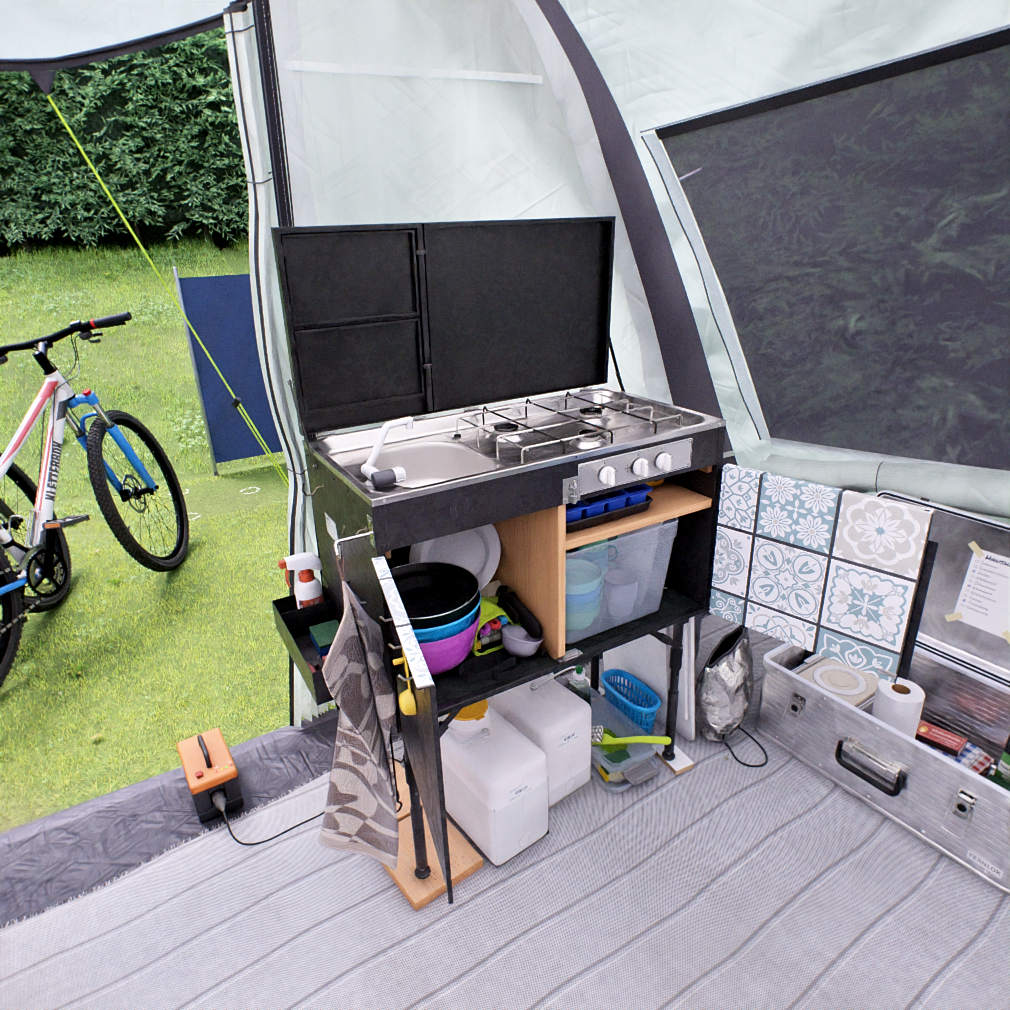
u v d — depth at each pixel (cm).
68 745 205.8
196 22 177.3
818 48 138.3
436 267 151.3
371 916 151.4
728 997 133.4
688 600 171.7
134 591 293.4
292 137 145.9
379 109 152.7
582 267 170.3
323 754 198.4
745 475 150.8
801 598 149.9
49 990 138.7
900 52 130.5
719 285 208.1
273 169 146.3
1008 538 180.8
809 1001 132.2
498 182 173.6
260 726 210.9
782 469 233.9
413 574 153.6
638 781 178.6
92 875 163.4
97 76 677.1
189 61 743.1
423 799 112.9
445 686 142.9
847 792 179.4
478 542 163.5
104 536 348.1
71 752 202.9
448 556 164.4
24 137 701.8
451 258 152.4
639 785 183.9
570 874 159.6
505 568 161.5
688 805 177.1
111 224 745.9
